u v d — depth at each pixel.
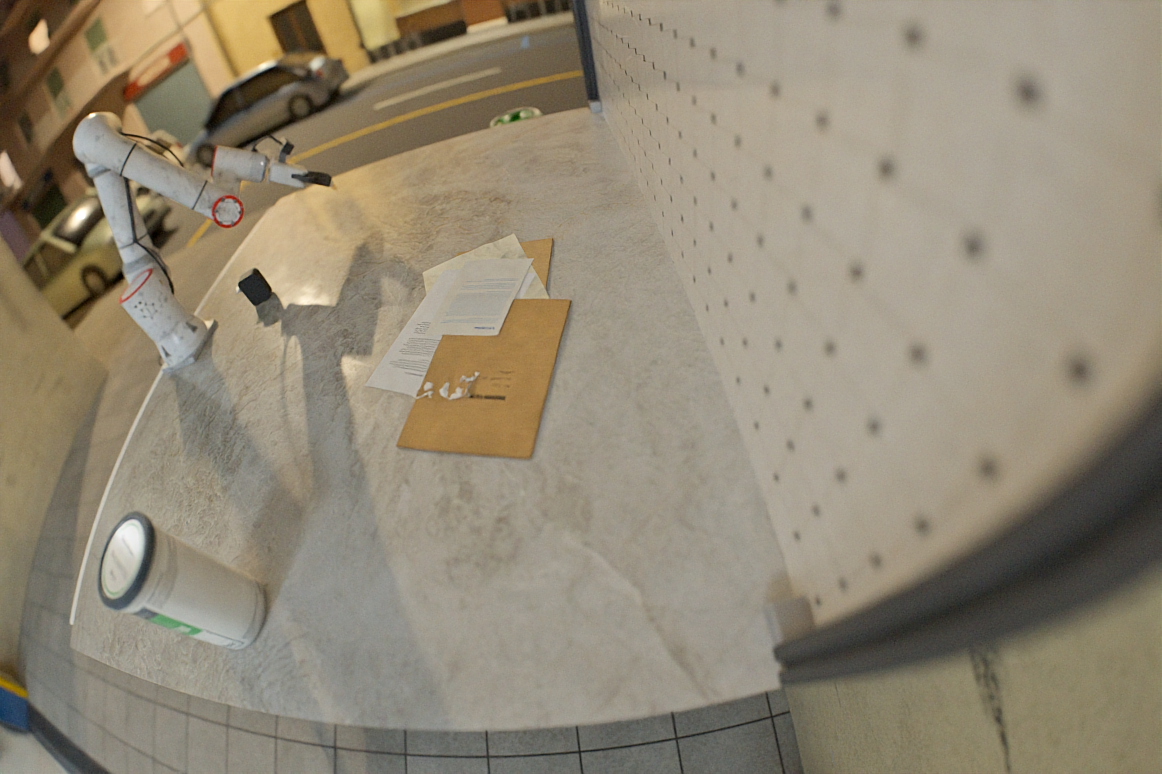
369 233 1.041
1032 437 0.117
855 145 0.192
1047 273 0.100
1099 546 0.066
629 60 0.701
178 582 0.341
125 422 2.068
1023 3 0.065
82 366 2.270
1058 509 0.077
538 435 0.578
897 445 0.211
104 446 1.971
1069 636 0.182
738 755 0.853
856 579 0.271
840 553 0.295
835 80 0.188
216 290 1.067
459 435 0.592
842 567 0.293
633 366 0.625
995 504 0.138
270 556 0.515
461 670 0.406
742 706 0.928
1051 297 0.100
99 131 0.490
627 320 0.684
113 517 0.596
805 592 0.374
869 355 0.228
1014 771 0.196
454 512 0.525
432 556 0.492
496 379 0.644
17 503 1.426
